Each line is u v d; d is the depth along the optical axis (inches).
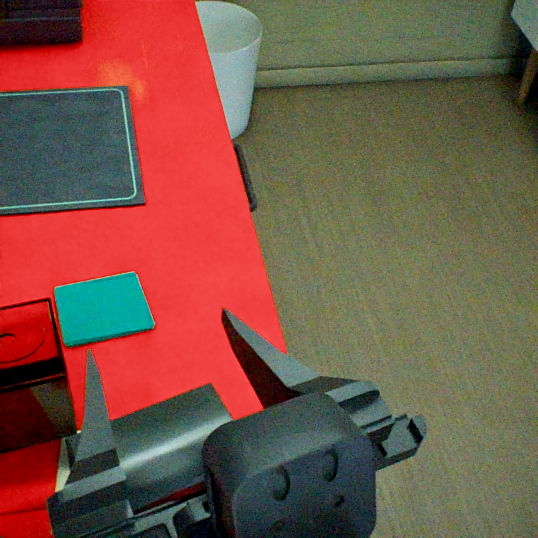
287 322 74.70
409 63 99.91
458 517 63.19
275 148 90.97
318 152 91.07
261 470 9.25
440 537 61.99
